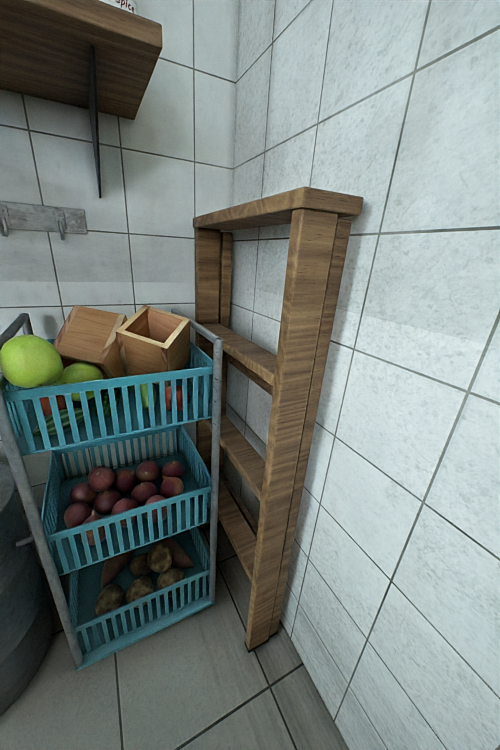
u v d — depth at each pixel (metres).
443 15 0.268
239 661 0.666
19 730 0.556
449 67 0.269
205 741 0.554
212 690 0.619
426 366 0.325
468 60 0.256
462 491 0.308
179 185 0.625
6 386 0.415
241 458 0.596
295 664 0.665
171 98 0.564
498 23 0.236
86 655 0.605
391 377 0.366
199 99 0.584
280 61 0.472
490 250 0.260
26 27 0.331
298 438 0.466
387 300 0.357
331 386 0.465
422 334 0.324
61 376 0.454
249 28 0.534
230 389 0.840
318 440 0.512
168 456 0.804
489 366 0.272
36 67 0.404
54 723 0.566
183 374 0.460
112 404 0.428
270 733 0.567
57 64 0.395
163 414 0.472
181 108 0.577
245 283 0.675
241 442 0.647
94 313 0.519
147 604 0.635
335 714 0.576
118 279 0.642
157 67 0.538
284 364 0.394
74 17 0.314
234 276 0.721
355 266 0.393
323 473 0.512
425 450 0.339
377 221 0.355
